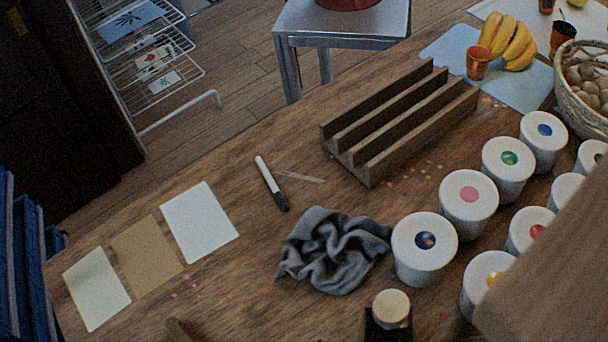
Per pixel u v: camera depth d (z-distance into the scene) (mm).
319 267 648
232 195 802
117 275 725
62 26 1388
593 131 698
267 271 696
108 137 1814
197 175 844
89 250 767
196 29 2707
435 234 608
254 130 897
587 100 717
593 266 103
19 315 1043
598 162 125
